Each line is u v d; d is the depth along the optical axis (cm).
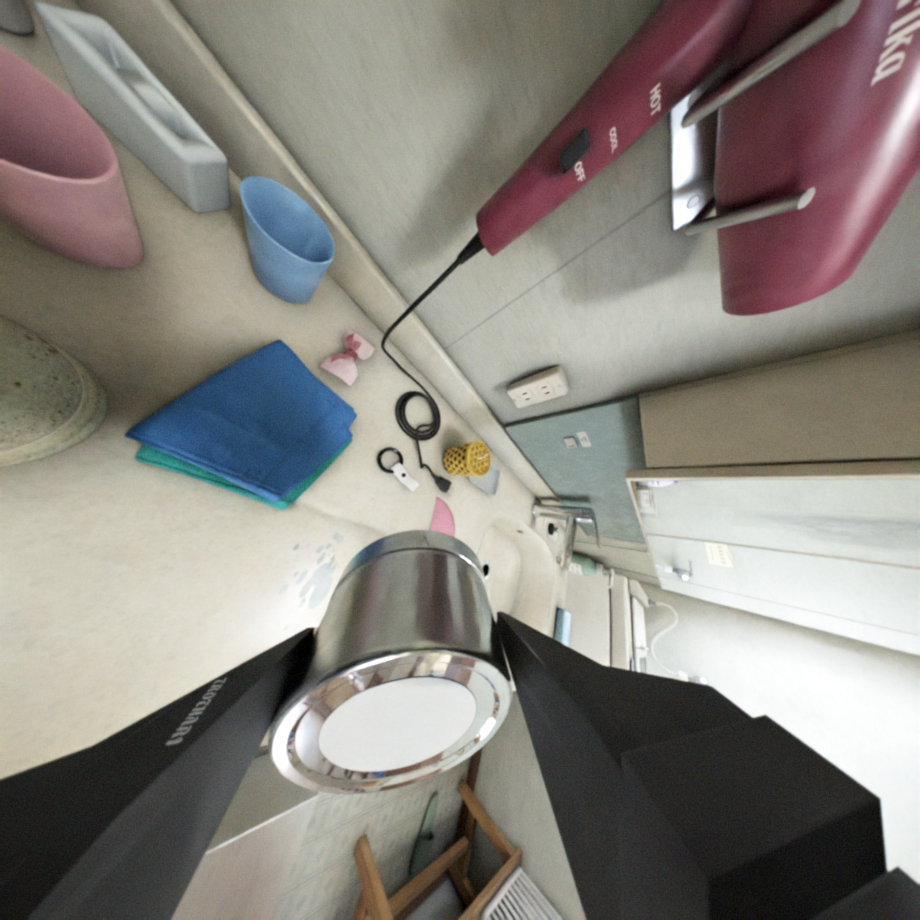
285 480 22.2
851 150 9.2
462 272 25.6
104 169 14.8
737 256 13.6
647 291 21.5
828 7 7.2
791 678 89.0
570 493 62.2
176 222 20.1
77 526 15.2
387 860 93.3
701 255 18.5
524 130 16.3
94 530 15.7
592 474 50.2
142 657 16.5
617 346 26.7
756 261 13.1
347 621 6.6
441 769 7.8
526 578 78.7
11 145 13.7
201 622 18.8
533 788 112.9
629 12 12.1
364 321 33.1
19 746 13.2
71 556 15.0
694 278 19.7
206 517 19.6
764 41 8.6
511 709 136.1
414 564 8.4
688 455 22.6
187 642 18.1
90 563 15.4
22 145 13.9
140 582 16.8
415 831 103.5
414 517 36.0
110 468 16.4
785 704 86.7
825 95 8.6
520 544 79.4
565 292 23.9
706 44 9.2
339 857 81.3
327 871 78.4
